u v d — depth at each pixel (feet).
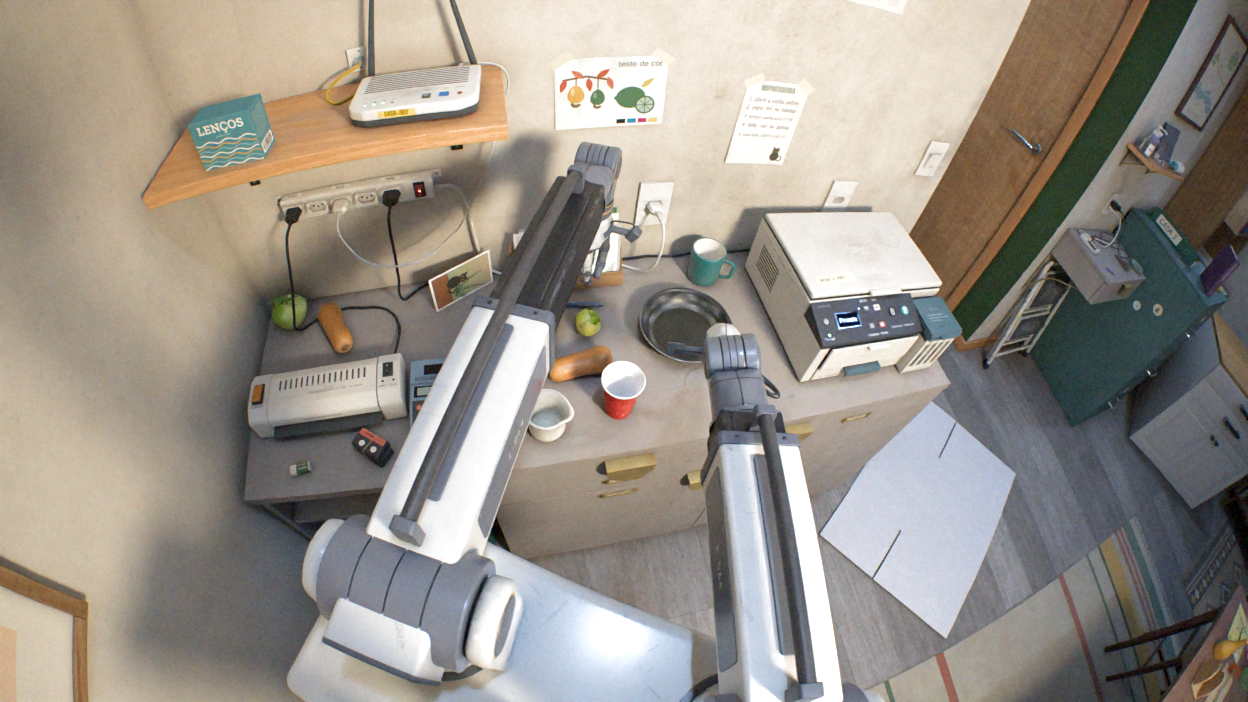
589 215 2.146
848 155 3.763
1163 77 3.255
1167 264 4.807
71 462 1.262
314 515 3.301
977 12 2.730
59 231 1.250
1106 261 5.091
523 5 2.360
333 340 3.289
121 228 1.713
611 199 2.716
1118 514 6.003
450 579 1.183
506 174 3.269
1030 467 6.407
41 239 1.138
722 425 1.754
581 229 2.083
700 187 3.759
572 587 1.755
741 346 2.027
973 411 6.897
